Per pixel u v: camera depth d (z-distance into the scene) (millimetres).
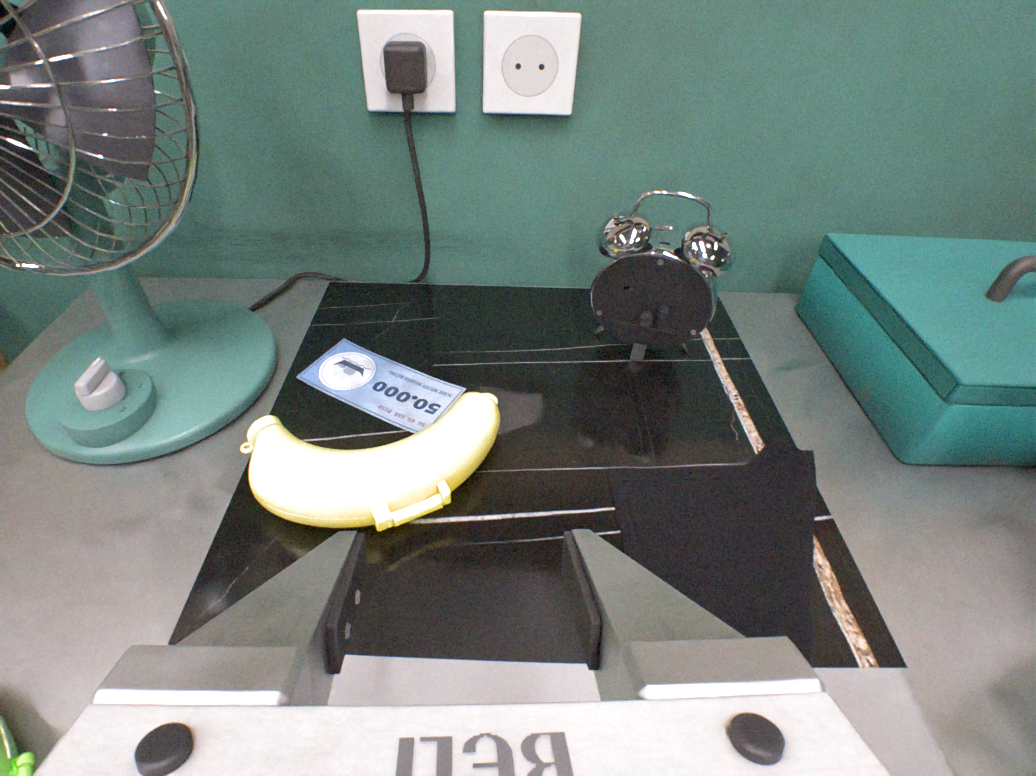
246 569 350
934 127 517
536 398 475
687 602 104
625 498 395
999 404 377
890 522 384
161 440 413
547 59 478
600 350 526
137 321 436
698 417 460
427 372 498
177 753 59
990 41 466
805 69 489
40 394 444
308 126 535
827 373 507
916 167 543
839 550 366
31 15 283
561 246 615
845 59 482
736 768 61
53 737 274
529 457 425
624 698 85
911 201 566
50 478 402
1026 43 465
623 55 487
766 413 464
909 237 527
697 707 69
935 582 349
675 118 521
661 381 493
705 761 61
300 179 571
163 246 627
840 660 311
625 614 100
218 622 96
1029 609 334
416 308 575
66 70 288
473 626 325
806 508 375
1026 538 373
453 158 553
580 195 575
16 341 729
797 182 558
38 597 332
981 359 384
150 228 612
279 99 519
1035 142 521
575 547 127
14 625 318
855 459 428
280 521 377
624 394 480
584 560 120
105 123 299
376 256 630
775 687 80
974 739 280
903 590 345
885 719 288
